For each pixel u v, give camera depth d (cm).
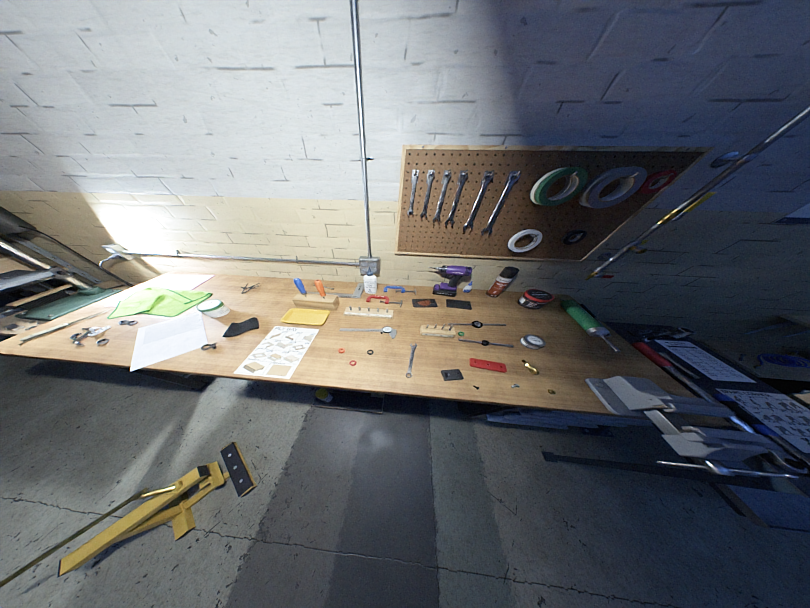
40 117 57.3
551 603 68.3
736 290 85.7
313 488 92.0
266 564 74.2
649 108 44.6
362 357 63.1
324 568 73.6
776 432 49.3
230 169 64.2
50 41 44.9
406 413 121.0
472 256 81.5
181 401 125.3
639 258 77.1
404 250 82.6
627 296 95.3
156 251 101.0
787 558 77.0
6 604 66.7
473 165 55.2
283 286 100.5
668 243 70.8
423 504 88.1
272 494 90.1
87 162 66.8
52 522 82.1
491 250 78.4
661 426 44.1
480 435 111.5
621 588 70.9
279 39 41.5
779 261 72.5
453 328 70.9
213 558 75.1
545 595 69.5
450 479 95.4
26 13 41.9
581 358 64.0
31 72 49.5
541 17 36.6
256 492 90.6
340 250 88.5
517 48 39.6
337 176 62.8
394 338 70.5
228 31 41.3
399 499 89.3
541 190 52.9
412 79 44.4
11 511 84.6
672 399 41.9
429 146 52.5
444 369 59.7
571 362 62.6
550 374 58.8
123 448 104.0
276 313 81.7
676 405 40.5
